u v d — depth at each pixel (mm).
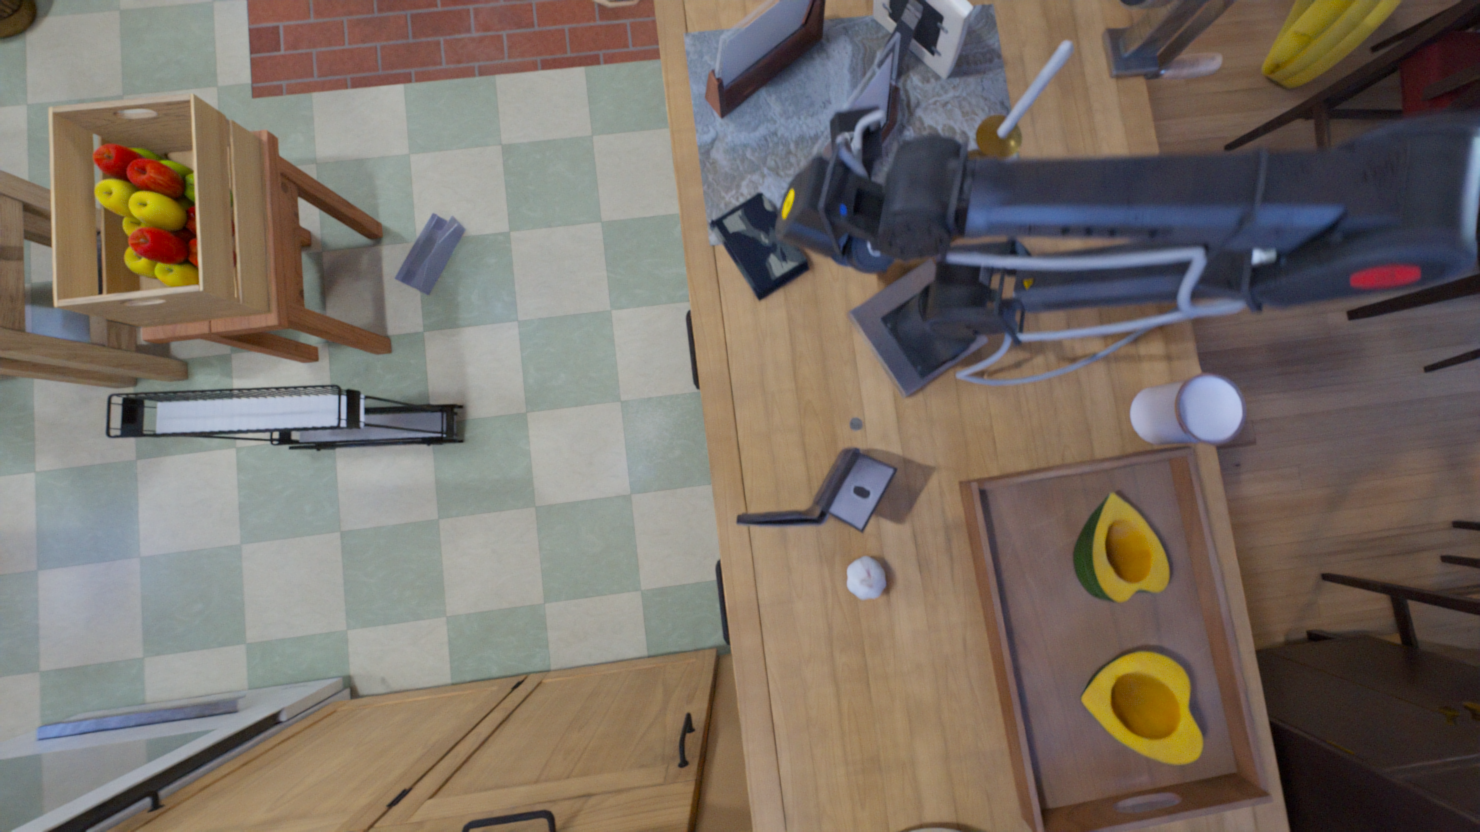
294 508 1502
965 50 692
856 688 625
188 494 1497
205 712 1241
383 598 1490
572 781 854
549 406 1546
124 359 1368
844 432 649
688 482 1541
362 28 1622
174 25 1605
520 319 1564
